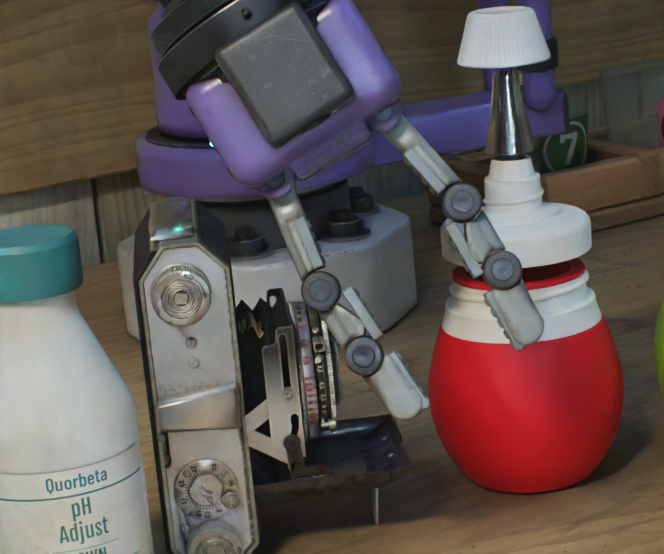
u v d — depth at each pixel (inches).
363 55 25.01
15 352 23.86
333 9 25.04
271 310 28.26
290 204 25.75
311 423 27.41
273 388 27.00
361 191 40.07
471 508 28.79
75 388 23.88
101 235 46.93
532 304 25.57
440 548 27.43
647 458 30.12
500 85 28.29
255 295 36.81
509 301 25.43
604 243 43.43
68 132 45.14
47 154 44.97
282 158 25.10
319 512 29.19
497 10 28.52
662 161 45.13
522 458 28.47
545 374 28.14
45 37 44.44
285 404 27.07
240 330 26.99
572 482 29.11
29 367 23.80
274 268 36.69
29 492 23.83
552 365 28.17
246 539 27.09
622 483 29.20
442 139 41.29
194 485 26.79
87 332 24.35
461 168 45.18
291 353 26.90
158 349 26.35
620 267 41.31
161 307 25.86
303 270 25.67
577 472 28.91
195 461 26.73
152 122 46.20
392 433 28.96
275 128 24.21
